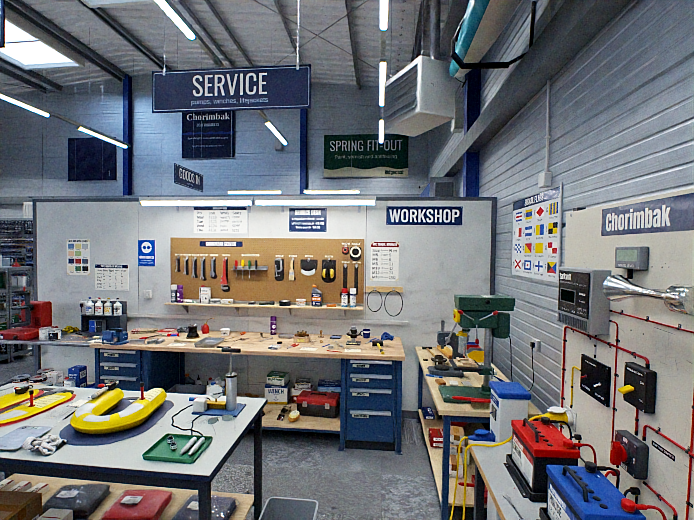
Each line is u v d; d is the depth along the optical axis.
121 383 3.543
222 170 10.105
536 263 2.855
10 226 8.472
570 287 1.604
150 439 1.779
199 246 4.166
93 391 2.361
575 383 1.693
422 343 3.987
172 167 10.243
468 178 4.656
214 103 3.141
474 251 3.905
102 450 1.672
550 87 2.655
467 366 2.529
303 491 2.783
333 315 4.069
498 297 2.519
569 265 1.767
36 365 4.357
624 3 1.807
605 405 1.443
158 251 4.239
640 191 1.719
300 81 3.066
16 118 10.650
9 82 10.029
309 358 4.110
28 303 4.031
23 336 3.798
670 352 1.138
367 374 3.305
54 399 2.176
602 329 1.448
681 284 1.016
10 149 10.698
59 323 4.388
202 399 2.084
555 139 2.584
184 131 10.124
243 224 4.127
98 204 4.292
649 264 1.236
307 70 3.057
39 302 4.084
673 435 1.117
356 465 3.133
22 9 7.112
